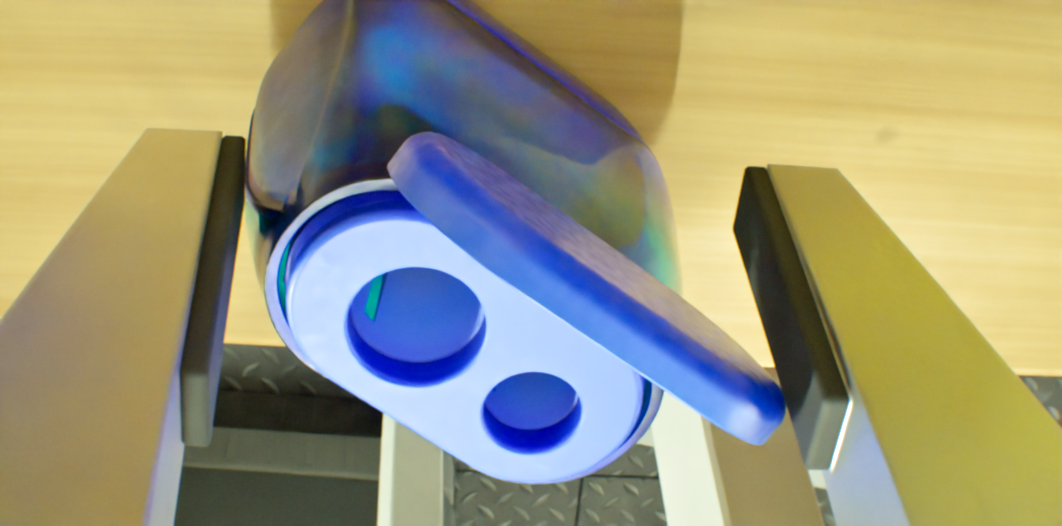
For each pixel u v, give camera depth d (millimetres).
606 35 162
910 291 120
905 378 110
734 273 177
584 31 161
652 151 169
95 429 96
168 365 103
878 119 167
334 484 1164
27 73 162
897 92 166
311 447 1196
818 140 169
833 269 121
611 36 162
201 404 106
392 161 111
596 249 116
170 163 125
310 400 1251
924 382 109
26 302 107
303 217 124
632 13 161
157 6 158
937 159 170
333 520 1129
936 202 173
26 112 164
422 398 130
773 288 124
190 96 164
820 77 165
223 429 1205
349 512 1139
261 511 1129
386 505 922
